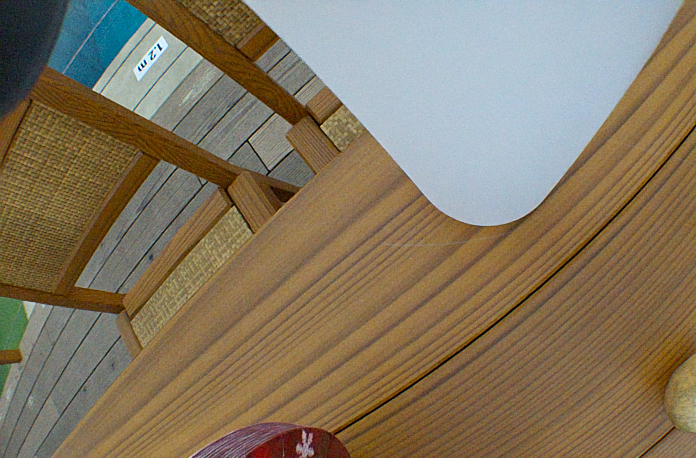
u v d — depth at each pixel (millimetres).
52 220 441
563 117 52
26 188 375
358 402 216
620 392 170
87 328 1358
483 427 193
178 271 638
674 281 166
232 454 103
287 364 232
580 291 184
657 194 173
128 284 1276
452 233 209
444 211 185
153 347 268
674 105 170
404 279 214
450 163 81
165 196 1242
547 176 97
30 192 384
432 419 202
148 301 659
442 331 206
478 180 92
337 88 63
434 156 79
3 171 331
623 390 170
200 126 1220
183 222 1204
